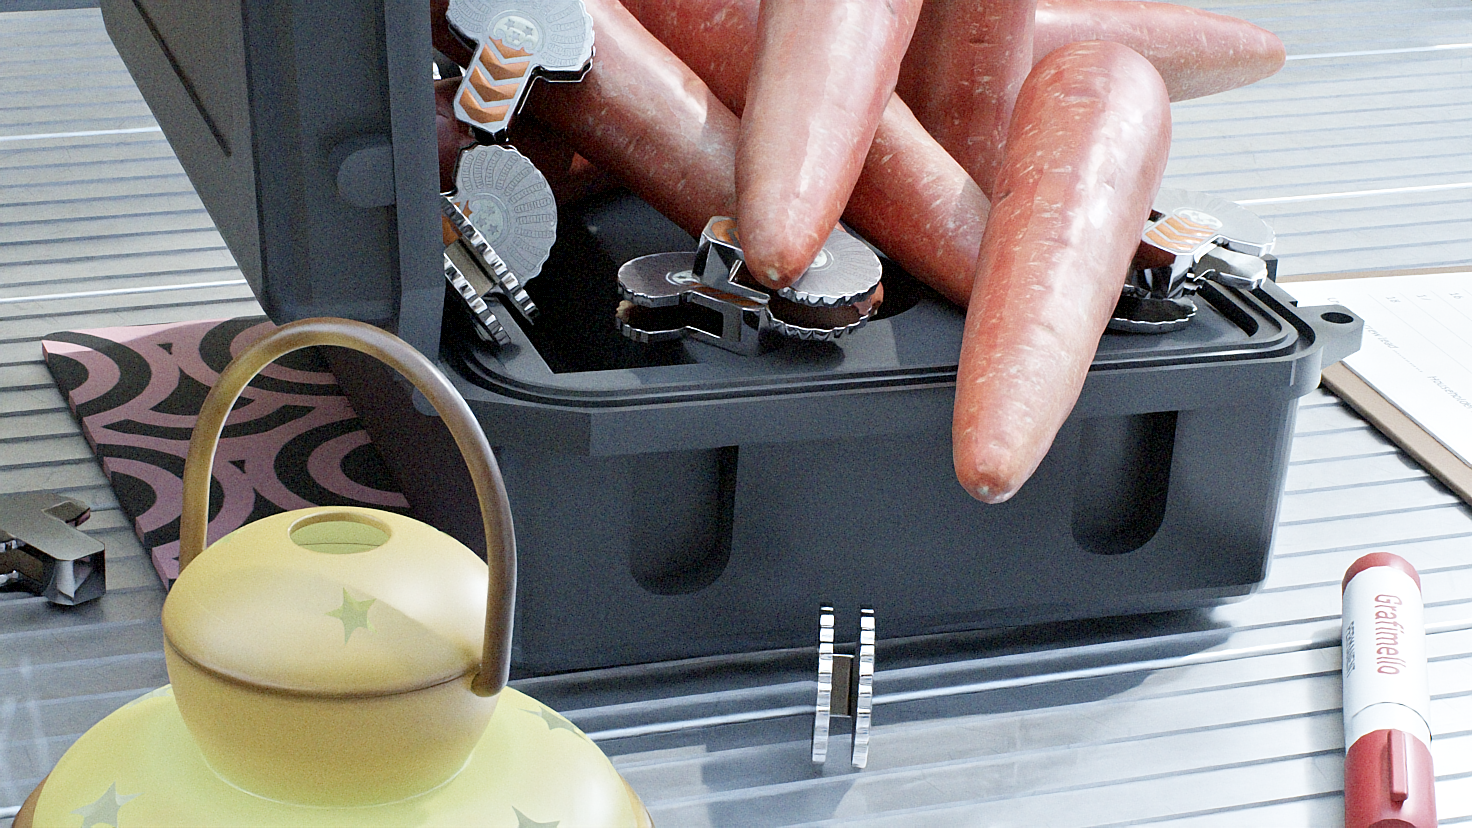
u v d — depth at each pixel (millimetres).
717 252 798
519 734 532
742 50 874
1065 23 952
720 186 826
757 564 800
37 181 1122
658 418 765
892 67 827
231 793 510
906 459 801
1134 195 799
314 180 730
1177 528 832
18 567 843
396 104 718
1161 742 798
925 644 839
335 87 723
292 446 919
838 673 793
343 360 933
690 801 761
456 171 820
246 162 743
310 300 741
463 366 786
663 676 817
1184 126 1242
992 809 764
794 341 814
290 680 494
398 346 499
